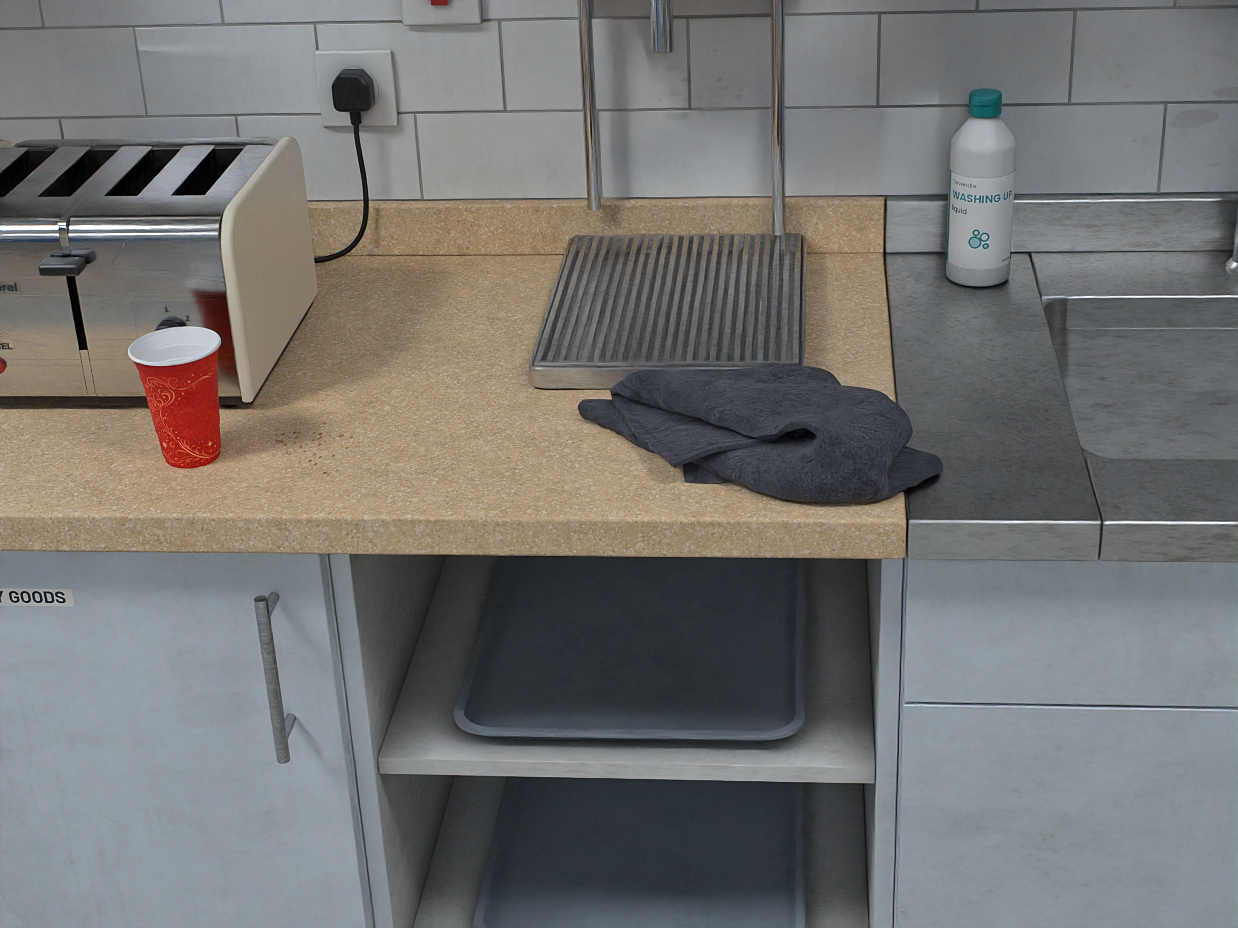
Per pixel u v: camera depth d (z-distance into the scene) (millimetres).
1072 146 2072
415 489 1670
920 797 1744
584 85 2051
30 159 1957
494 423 1782
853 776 1779
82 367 1813
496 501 1644
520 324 1990
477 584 2098
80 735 1796
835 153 2098
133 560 1705
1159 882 1763
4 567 1720
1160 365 2025
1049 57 2031
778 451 1634
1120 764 1710
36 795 1833
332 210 2162
